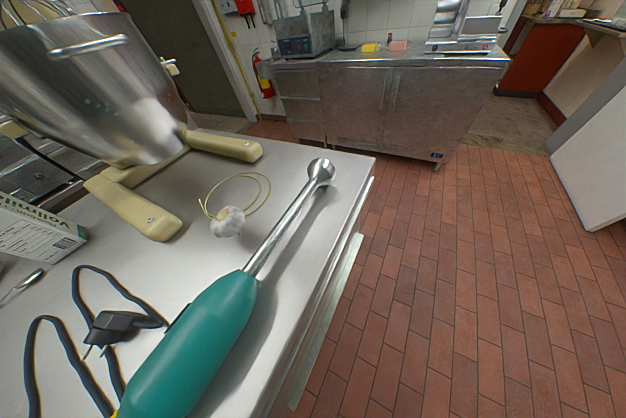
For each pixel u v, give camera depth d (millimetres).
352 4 1384
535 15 2070
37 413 176
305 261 265
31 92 187
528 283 927
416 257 1108
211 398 176
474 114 1087
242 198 376
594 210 1039
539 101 2252
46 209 930
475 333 824
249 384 181
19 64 169
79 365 202
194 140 514
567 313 814
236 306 184
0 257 351
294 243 288
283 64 1405
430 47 994
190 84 3066
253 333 211
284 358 205
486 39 861
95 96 219
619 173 949
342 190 355
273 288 244
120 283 277
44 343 226
